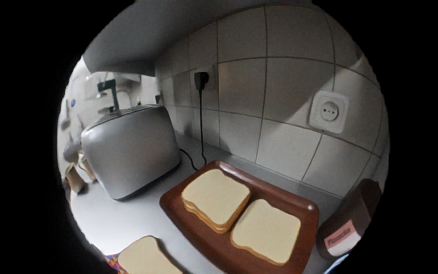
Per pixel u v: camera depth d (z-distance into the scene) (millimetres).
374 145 94
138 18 106
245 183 261
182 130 562
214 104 351
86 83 639
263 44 185
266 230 147
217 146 425
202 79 297
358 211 54
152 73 516
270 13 131
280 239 129
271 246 121
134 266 67
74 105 555
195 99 401
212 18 199
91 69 203
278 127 249
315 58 135
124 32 133
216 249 132
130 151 191
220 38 235
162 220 174
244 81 256
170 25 201
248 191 197
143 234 139
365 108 97
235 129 337
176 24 204
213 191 199
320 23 78
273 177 282
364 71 63
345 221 71
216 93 327
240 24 185
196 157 374
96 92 857
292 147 243
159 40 281
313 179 229
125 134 176
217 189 203
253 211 183
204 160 358
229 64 259
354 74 90
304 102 189
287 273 77
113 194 172
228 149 392
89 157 123
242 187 207
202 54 295
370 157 107
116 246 90
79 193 144
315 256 88
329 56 113
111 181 163
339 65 107
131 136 187
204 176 235
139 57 384
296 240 120
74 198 109
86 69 520
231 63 254
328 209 165
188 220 178
